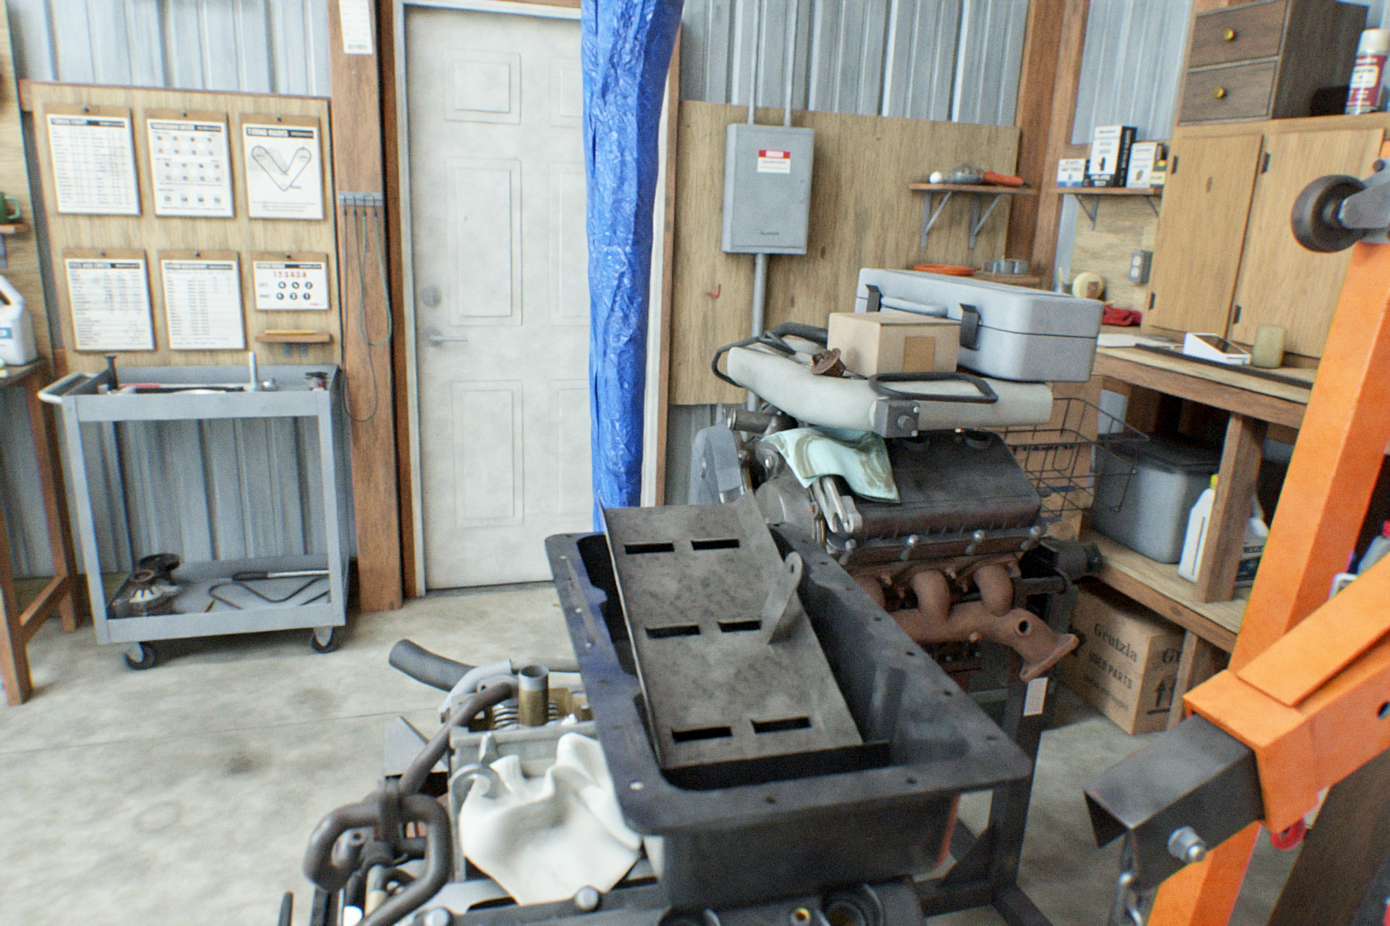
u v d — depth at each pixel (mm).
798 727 780
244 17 2856
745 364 1511
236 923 1882
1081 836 2264
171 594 2836
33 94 2708
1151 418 3077
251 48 2885
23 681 2630
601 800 725
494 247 3209
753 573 884
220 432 3165
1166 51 3168
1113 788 744
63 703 2637
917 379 1318
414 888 601
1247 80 2477
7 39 2656
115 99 2771
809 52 3409
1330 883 1865
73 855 2046
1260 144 2445
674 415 3625
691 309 3469
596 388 1411
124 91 2773
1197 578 2385
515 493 3474
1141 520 2684
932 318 1386
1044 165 3751
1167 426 3084
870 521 1280
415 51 2979
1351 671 749
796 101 3426
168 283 2939
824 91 3446
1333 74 2439
